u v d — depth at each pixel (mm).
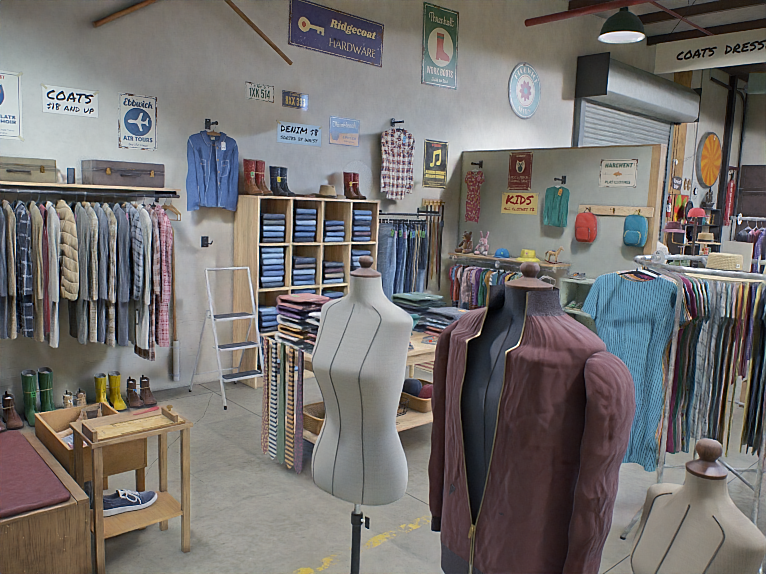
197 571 2912
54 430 3465
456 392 1623
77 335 4635
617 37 7405
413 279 6815
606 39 7395
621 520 3564
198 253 5660
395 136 6911
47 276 4349
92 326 4620
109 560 2964
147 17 5096
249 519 3410
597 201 6540
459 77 7635
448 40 7421
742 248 3310
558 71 8988
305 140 6267
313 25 6153
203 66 5467
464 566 1640
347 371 1894
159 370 5550
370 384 1887
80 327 4586
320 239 6046
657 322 3393
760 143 13695
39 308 4367
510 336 1572
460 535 1649
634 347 3465
